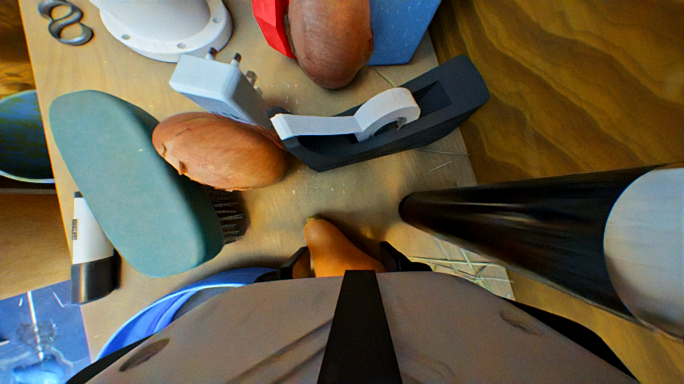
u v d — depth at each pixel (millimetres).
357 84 149
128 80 134
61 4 133
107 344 90
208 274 129
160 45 128
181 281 127
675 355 75
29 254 428
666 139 63
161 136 63
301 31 90
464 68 86
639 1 61
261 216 135
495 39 108
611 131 75
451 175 150
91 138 83
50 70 130
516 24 96
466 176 151
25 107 298
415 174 147
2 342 806
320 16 82
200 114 70
